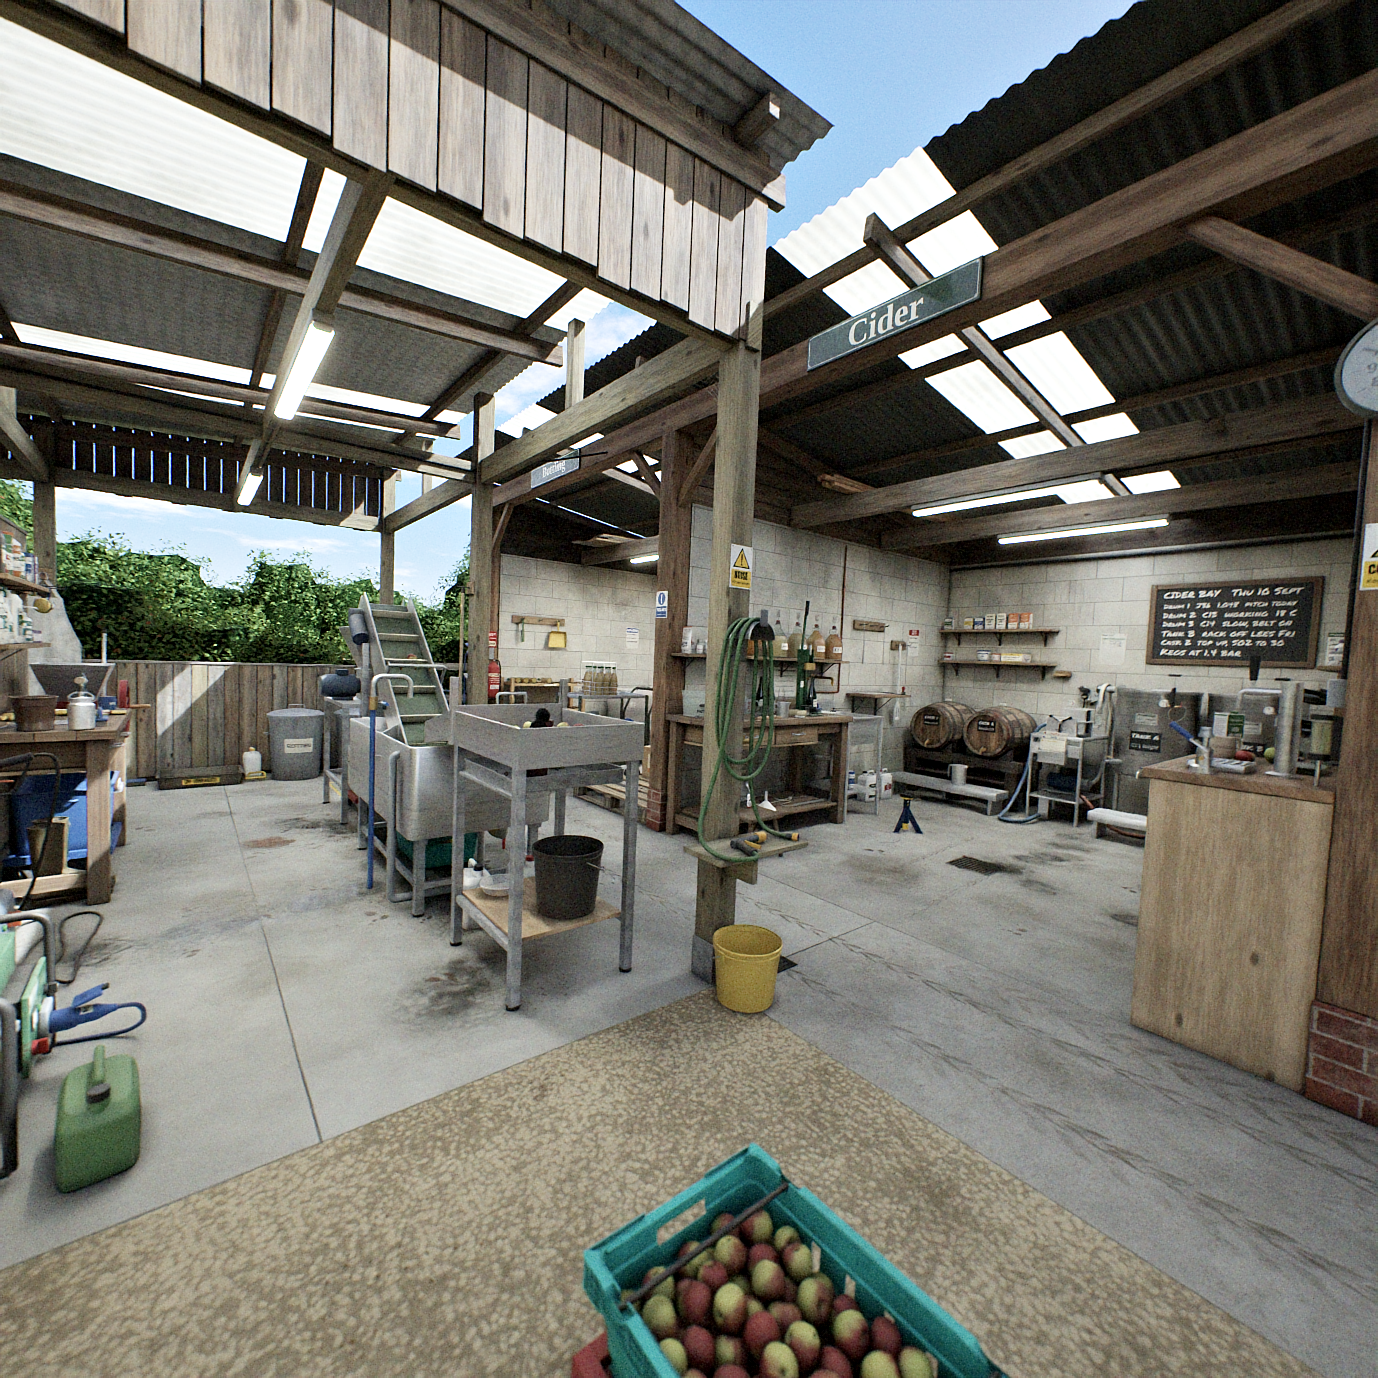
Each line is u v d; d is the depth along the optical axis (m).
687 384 2.784
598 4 1.876
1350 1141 1.813
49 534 5.144
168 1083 1.849
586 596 8.317
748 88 2.187
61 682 4.008
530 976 2.543
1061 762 5.388
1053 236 2.580
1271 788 2.064
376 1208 1.468
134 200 2.678
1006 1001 2.502
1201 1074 2.091
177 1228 1.401
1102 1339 1.246
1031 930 3.200
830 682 5.889
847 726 5.155
